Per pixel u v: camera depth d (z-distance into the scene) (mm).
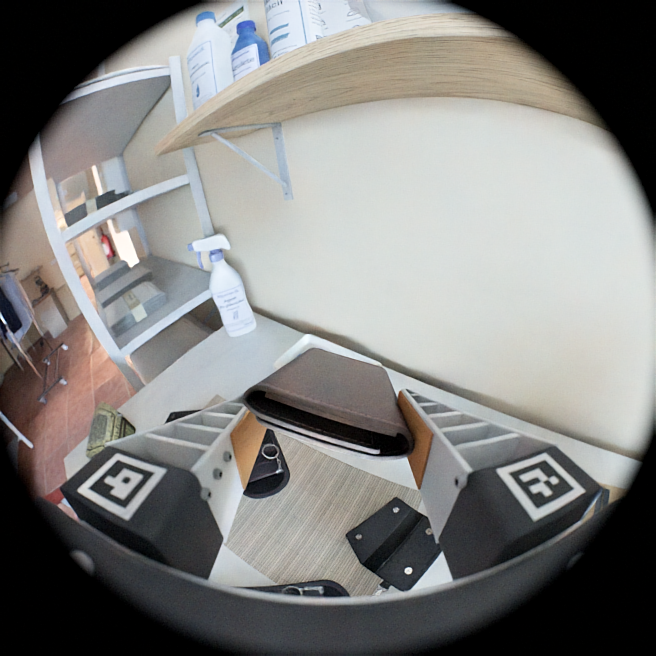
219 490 57
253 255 650
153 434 60
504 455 57
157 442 59
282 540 268
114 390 1693
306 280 575
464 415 77
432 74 134
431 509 60
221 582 207
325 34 208
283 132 376
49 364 2125
